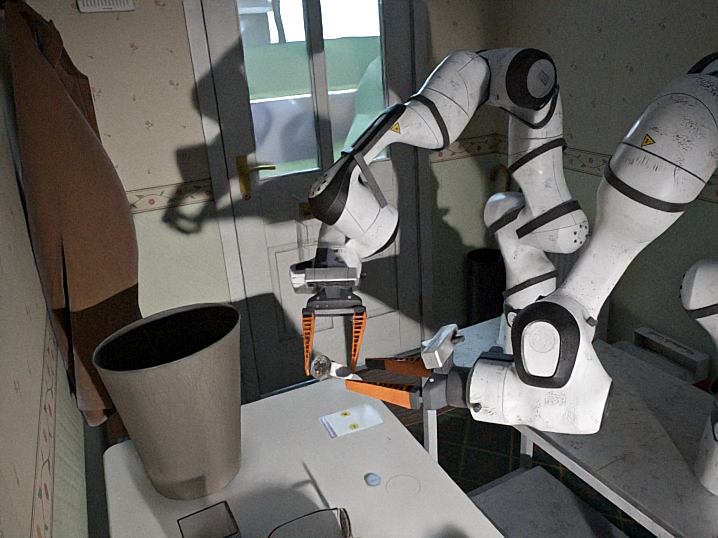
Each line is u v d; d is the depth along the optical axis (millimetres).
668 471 1051
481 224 2927
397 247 2763
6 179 1094
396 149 2606
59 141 1156
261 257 2491
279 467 1154
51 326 1238
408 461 1145
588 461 1086
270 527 1015
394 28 2434
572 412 767
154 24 2059
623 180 724
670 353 2129
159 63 2103
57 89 1150
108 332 1242
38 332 1046
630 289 2259
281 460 1172
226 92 2231
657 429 1157
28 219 1187
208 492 1091
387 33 2428
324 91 2389
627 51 2051
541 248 1282
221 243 2389
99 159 1224
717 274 908
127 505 1087
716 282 904
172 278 2355
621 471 1057
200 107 2192
